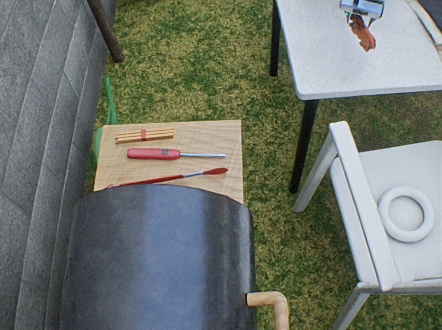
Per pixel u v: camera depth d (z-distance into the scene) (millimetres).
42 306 1320
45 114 1421
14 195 1194
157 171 979
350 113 1888
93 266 692
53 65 1487
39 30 1368
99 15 1800
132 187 739
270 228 1657
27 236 1264
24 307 1201
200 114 1927
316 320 1479
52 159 1471
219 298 688
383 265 891
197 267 689
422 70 1091
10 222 1162
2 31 1131
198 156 982
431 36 1146
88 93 1857
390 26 1172
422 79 1076
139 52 2130
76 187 1689
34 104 1339
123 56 2097
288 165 1782
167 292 654
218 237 737
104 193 752
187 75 2039
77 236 753
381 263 894
